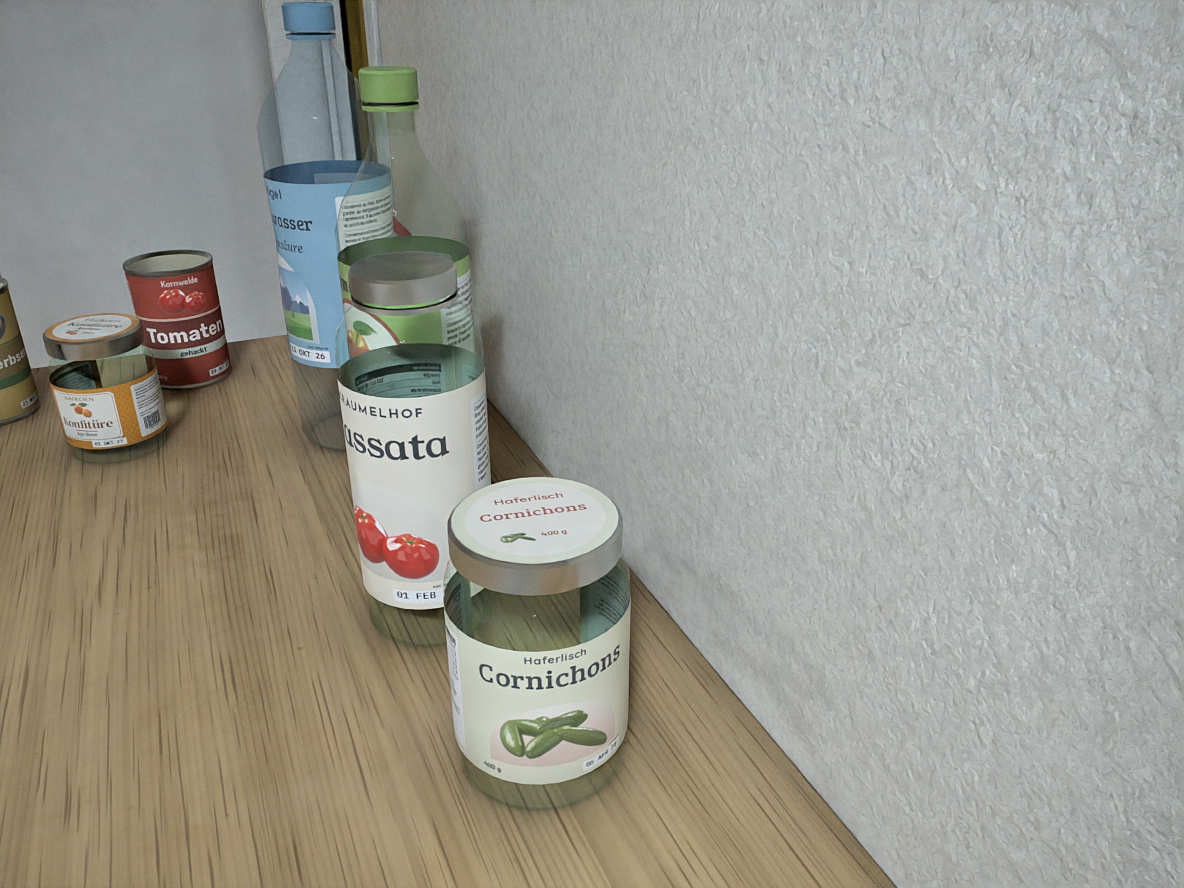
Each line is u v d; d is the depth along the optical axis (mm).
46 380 894
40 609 581
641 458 577
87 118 1775
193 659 539
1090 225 267
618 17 502
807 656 444
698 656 542
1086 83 260
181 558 630
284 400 855
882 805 410
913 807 390
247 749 478
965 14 294
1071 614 297
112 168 1824
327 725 493
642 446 572
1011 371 302
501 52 673
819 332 390
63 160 1787
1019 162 285
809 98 370
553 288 662
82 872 414
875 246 350
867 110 341
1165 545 263
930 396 337
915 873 397
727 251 444
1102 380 272
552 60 593
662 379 531
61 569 618
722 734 488
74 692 515
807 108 372
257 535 655
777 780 461
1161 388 256
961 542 336
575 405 664
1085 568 289
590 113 555
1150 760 281
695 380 496
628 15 492
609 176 547
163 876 412
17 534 656
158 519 674
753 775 463
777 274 410
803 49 368
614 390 596
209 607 582
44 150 1769
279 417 824
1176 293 247
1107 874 303
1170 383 253
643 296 534
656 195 499
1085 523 286
